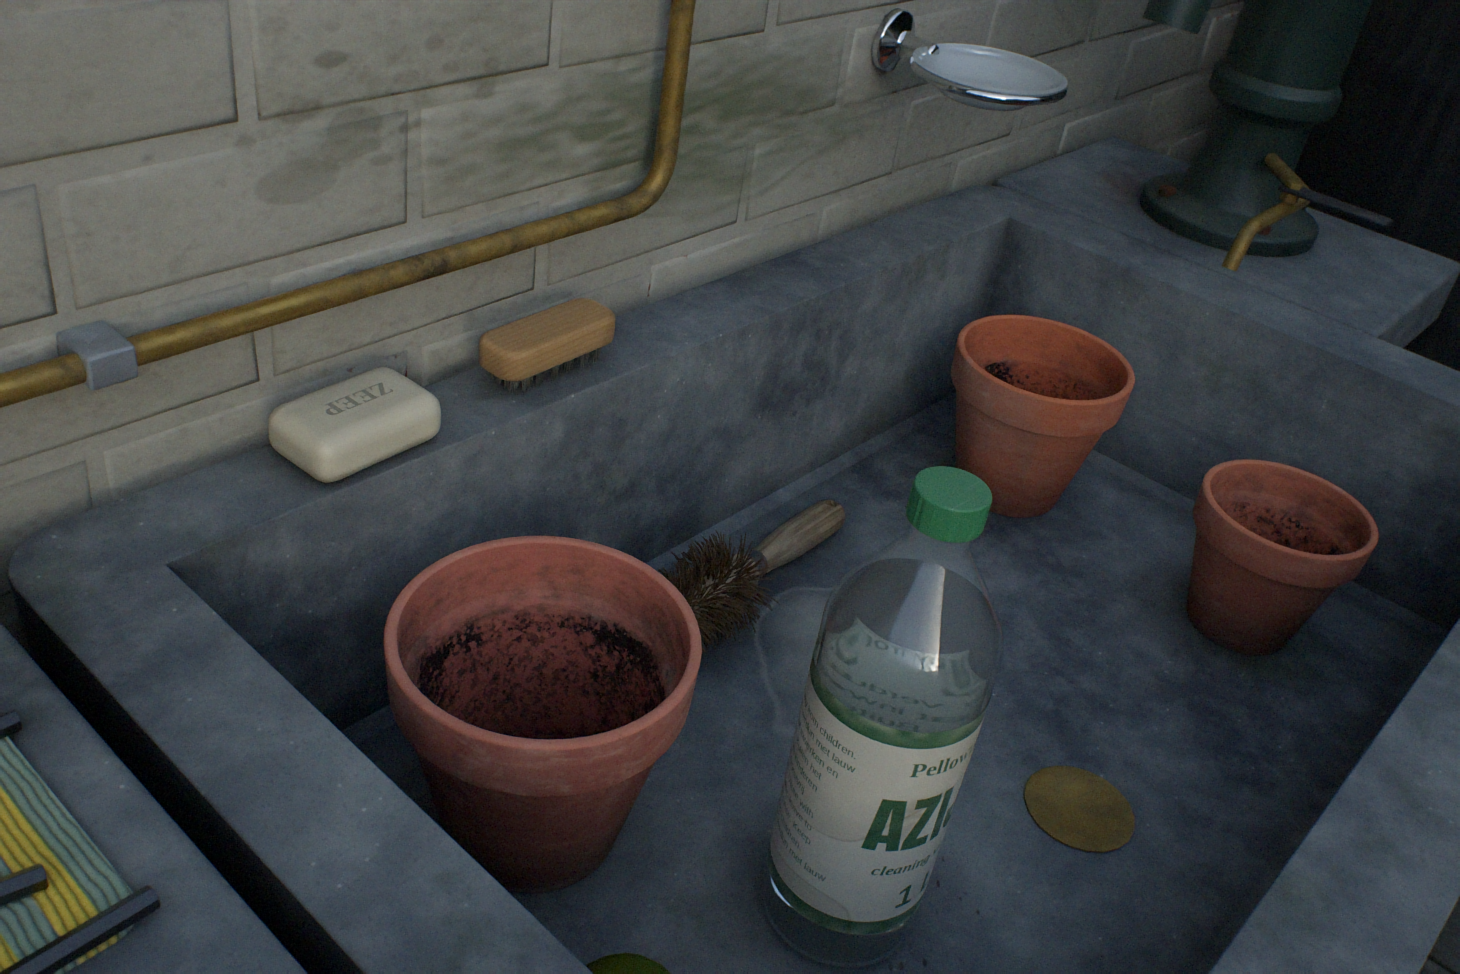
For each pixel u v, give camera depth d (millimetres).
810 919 666
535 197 814
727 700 839
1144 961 712
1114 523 1065
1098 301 1101
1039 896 740
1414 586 997
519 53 746
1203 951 722
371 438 692
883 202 1124
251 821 506
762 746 809
